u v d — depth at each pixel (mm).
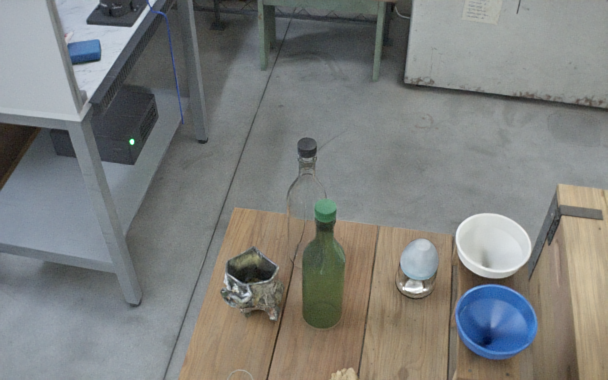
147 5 1871
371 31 3278
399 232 1308
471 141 2693
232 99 2892
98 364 1972
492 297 1052
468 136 2715
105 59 1679
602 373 1327
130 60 1709
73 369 1957
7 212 2107
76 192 2172
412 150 2655
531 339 966
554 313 1596
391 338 1137
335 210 964
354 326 1155
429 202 2453
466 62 2770
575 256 1553
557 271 1635
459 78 2835
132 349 2012
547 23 2563
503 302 1049
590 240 1588
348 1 2722
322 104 2864
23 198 2152
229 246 1284
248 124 2771
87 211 2111
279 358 1110
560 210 1656
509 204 2443
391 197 2472
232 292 1092
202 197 2475
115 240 1875
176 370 1963
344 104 2864
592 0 2450
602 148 2665
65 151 2276
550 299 1657
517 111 2833
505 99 2892
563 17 2529
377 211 2422
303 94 2914
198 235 2344
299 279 1228
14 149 2556
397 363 1101
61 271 2225
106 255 1983
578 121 2788
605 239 1590
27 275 2211
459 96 2905
